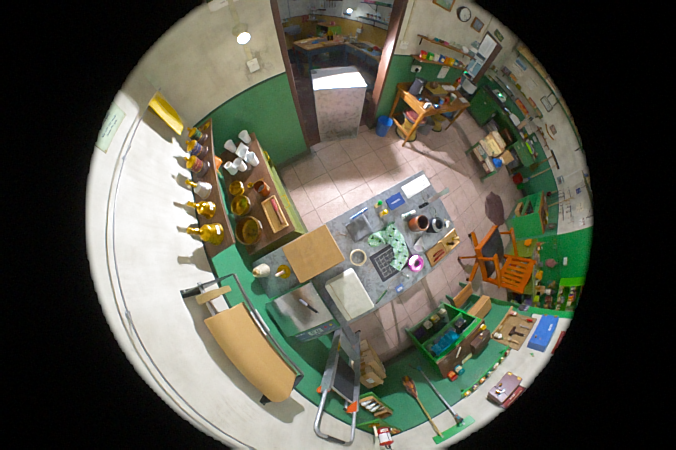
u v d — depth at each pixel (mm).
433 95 1220
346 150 1873
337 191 1774
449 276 1616
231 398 143
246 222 851
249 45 381
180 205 430
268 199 901
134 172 171
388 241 853
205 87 456
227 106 699
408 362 1191
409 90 1201
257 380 236
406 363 1191
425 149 1922
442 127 2035
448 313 1418
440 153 1924
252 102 803
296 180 1789
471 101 1915
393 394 798
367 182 1801
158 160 311
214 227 487
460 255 1665
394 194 922
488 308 1027
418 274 839
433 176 1847
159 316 145
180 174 467
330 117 1444
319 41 1410
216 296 326
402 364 1208
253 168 958
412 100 1218
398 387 872
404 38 605
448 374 656
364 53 1280
